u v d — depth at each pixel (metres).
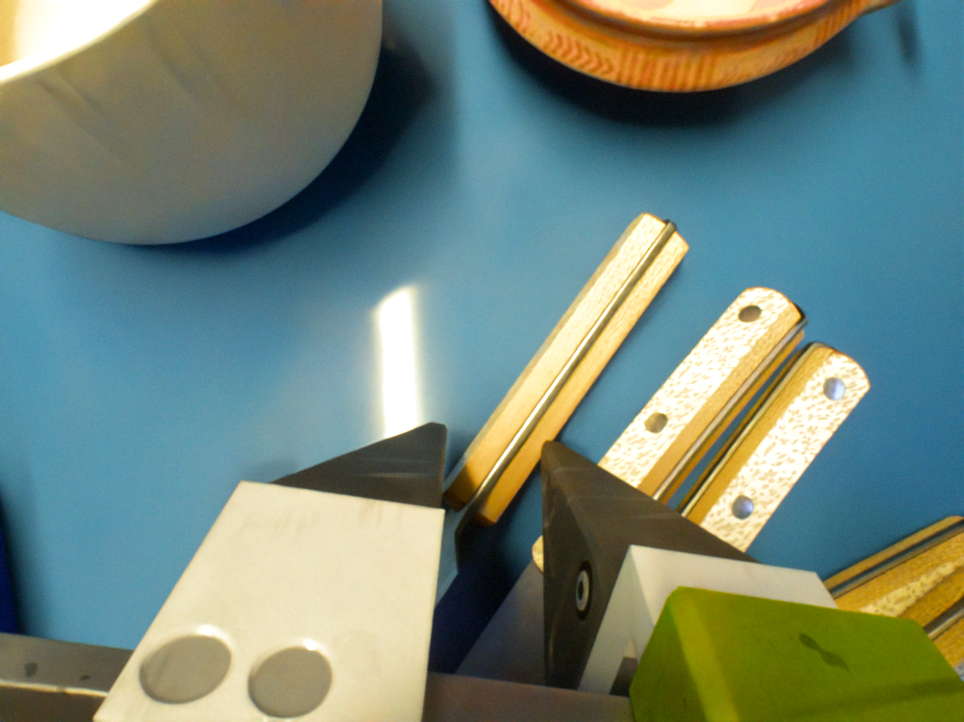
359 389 0.153
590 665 0.076
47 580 0.149
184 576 0.053
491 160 0.162
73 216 0.114
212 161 0.110
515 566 0.146
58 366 0.157
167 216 0.120
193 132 0.101
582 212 0.159
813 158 0.159
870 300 0.153
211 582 0.053
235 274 0.159
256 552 0.057
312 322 0.156
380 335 0.155
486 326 0.155
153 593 0.147
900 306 0.152
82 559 0.149
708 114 0.162
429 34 0.168
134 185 0.107
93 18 0.160
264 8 0.093
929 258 0.154
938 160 0.158
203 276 0.159
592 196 0.159
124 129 0.093
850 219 0.156
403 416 0.152
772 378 0.151
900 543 0.139
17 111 0.082
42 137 0.088
